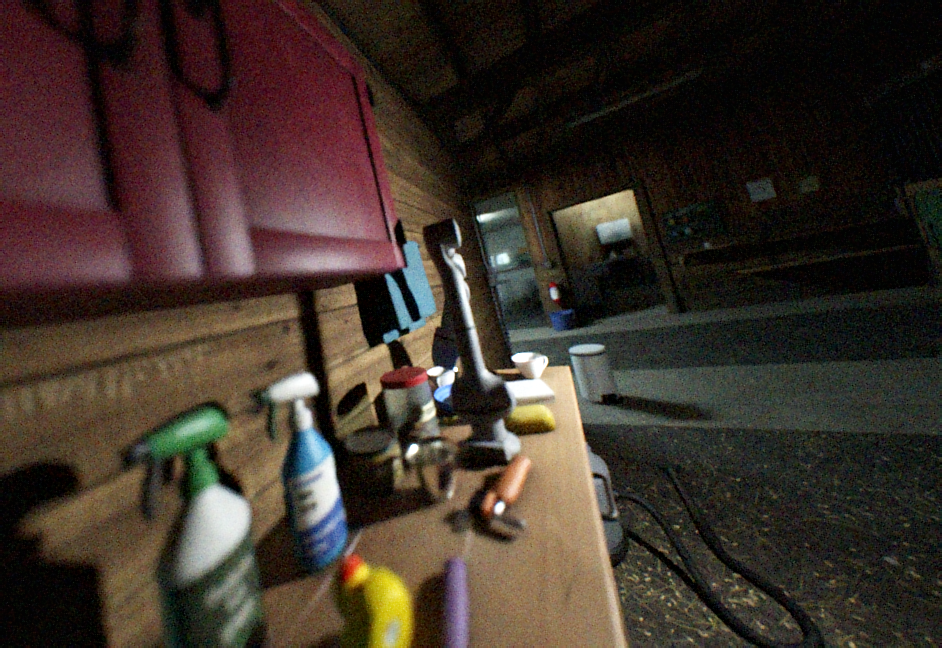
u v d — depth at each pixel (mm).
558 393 782
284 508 533
